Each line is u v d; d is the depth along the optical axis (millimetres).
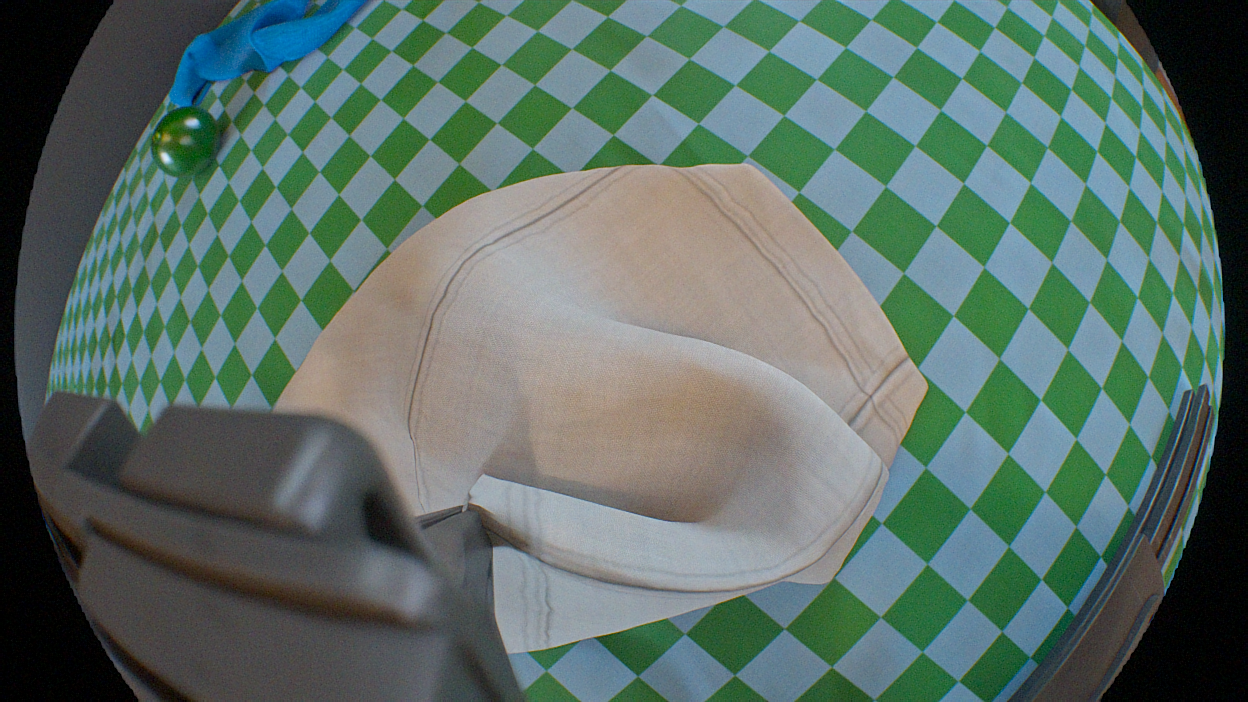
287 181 282
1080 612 146
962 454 181
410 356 177
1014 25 207
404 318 194
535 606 150
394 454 217
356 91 283
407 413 167
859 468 138
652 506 170
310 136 285
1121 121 183
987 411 181
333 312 253
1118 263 175
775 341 204
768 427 150
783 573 123
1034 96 198
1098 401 168
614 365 157
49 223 289
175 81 331
